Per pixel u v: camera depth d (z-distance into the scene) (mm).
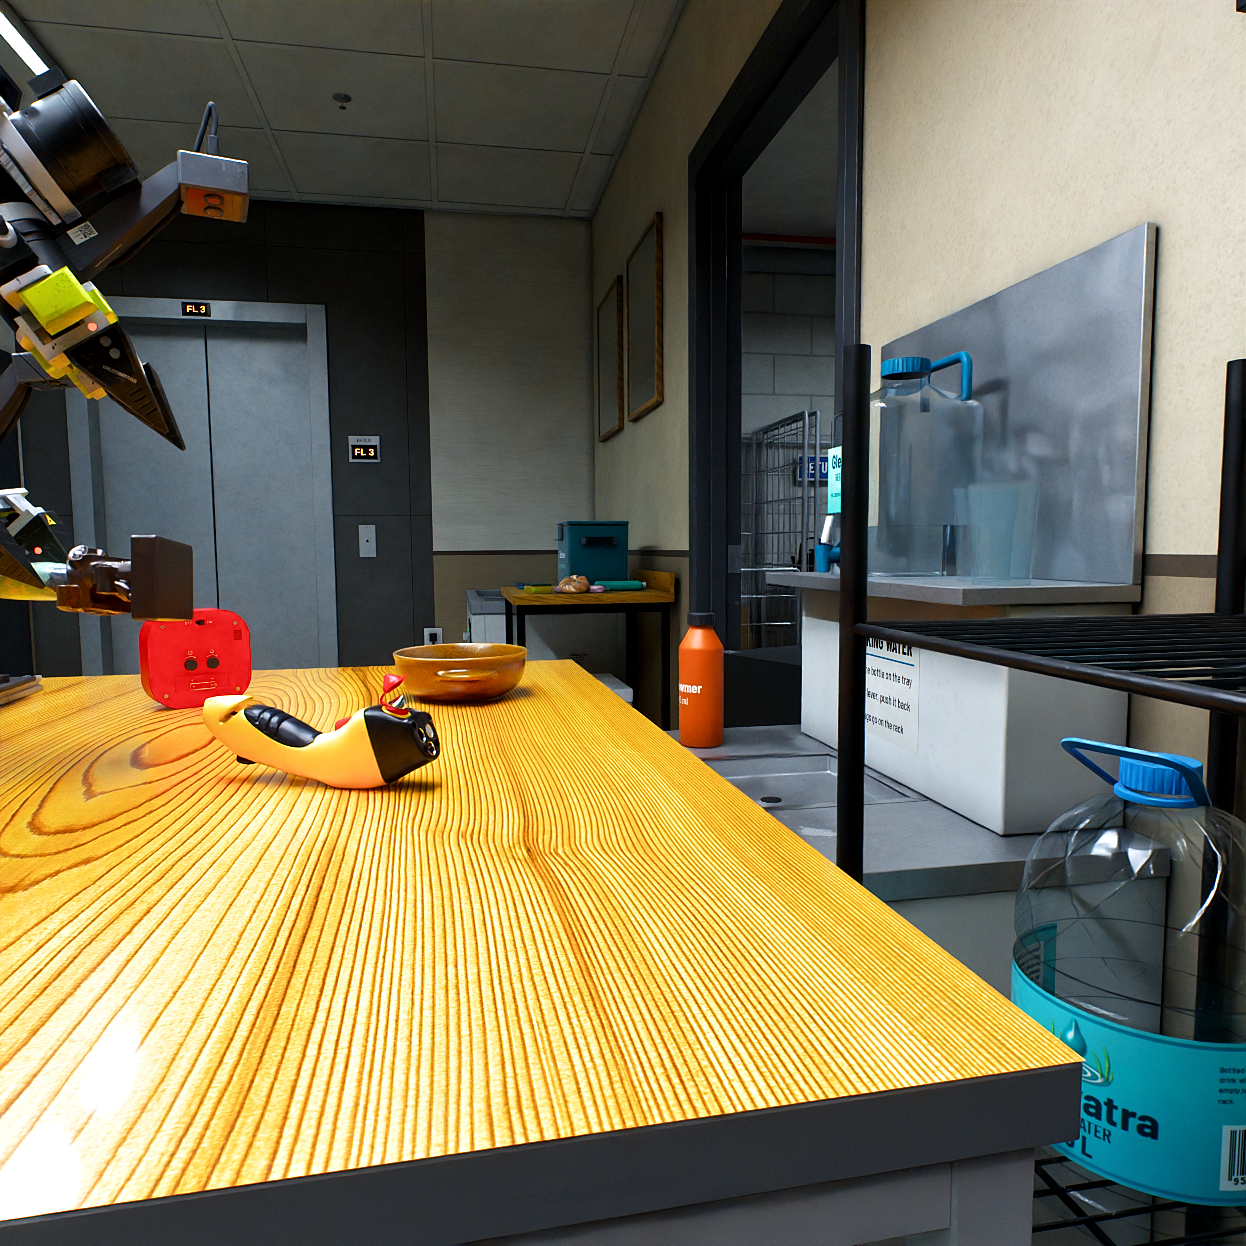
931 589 937
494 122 3285
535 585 2735
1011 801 923
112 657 4132
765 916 431
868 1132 293
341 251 4068
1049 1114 308
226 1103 289
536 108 3183
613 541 2985
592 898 455
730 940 405
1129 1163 594
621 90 3062
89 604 723
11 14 2565
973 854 875
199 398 4123
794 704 2236
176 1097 292
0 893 468
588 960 387
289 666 4296
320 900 455
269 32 2702
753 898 453
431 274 4150
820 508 4605
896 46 1393
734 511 2567
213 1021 339
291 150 3502
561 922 426
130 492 4101
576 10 2604
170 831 569
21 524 765
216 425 4146
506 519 4308
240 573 4219
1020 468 1092
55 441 3912
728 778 1272
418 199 4004
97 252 554
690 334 2555
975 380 1180
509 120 3271
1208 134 832
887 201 1433
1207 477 842
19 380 710
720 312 2498
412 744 647
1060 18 1025
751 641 4482
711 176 2462
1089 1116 610
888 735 1158
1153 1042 581
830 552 1140
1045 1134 308
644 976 372
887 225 1435
